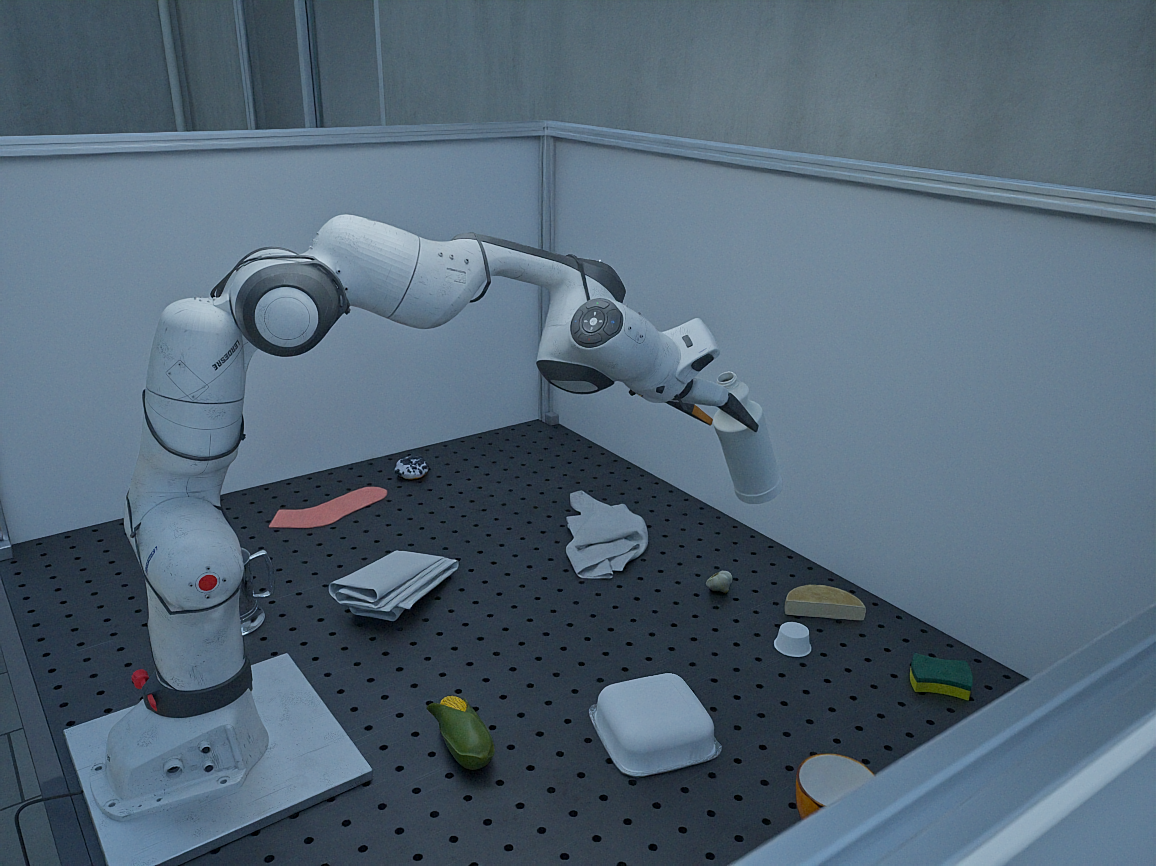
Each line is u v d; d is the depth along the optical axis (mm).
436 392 2343
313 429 2182
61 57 4667
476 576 1802
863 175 1559
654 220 2044
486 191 2242
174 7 4868
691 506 2091
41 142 1671
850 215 1630
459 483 2178
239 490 2126
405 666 1541
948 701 1485
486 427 2467
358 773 1291
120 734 1248
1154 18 1251
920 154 1565
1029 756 261
